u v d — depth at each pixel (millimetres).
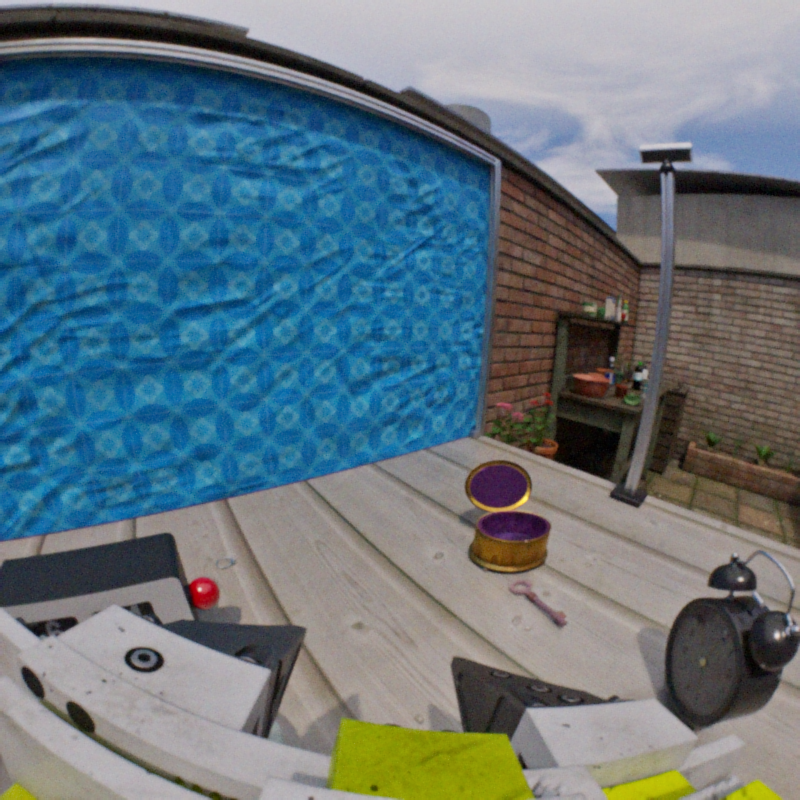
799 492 1790
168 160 345
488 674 95
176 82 311
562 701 68
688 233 3309
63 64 203
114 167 305
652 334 3033
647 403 498
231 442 497
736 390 2422
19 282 267
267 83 386
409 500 547
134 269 360
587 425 2638
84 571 199
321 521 475
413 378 698
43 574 180
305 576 362
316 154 469
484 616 313
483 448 780
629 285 2818
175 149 346
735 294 2306
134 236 349
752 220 2625
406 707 215
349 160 505
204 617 281
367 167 528
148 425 414
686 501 2141
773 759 88
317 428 588
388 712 210
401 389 685
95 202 304
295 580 354
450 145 614
